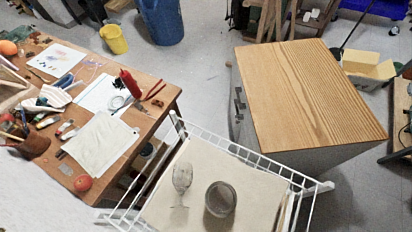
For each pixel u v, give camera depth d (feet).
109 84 3.554
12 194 1.561
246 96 3.321
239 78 3.774
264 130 2.914
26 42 4.437
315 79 3.427
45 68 3.901
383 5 7.858
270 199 2.009
